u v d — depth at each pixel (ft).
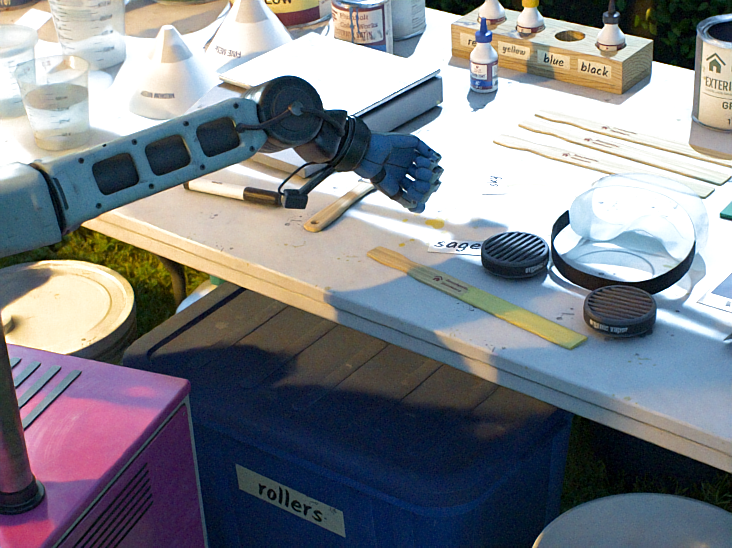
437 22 8.187
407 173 6.165
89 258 10.973
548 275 5.985
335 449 6.965
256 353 7.687
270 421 7.165
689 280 5.909
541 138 6.982
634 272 5.976
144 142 5.482
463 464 6.872
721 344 5.536
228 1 8.574
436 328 5.705
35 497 5.578
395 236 6.291
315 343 7.740
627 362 5.467
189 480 6.330
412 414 7.202
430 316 5.775
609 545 6.898
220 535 7.967
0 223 5.285
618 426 5.361
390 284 5.979
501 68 7.650
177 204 6.603
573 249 6.142
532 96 7.361
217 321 7.951
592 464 8.828
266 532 7.705
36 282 8.631
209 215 6.509
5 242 5.312
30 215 5.303
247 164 6.891
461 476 6.764
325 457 6.961
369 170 5.967
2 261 10.964
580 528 6.787
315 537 7.478
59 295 8.503
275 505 7.540
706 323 5.655
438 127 7.123
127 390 6.153
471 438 7.028
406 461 6.907
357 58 7.344
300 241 6.291
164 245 6.480
